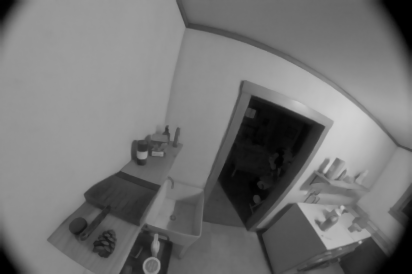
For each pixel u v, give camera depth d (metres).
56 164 0.202
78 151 0.270
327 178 0.944
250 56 0.799
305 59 0.680
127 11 0.257
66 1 0.103
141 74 0.486
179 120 1.045
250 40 0.740
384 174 0.939
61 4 0.098
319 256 0.654
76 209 0.271
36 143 0.148
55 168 0.200
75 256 0.160
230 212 1.922
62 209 0.218
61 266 0.170
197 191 1.288
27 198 0.124
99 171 0.377
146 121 0.692
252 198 2.387
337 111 0.842
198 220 0.992
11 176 0.095
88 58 0.220
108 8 0.197
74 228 0.205
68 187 0.242
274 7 0.375
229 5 0.466
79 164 0.280
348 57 0.397
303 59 0.694
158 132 0.968
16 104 0.097
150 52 0.484
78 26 0.156
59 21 0.114
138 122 0.600
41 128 0.155
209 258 1.128
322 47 0.465
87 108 0.272
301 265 0.743
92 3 0.153
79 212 0.269
